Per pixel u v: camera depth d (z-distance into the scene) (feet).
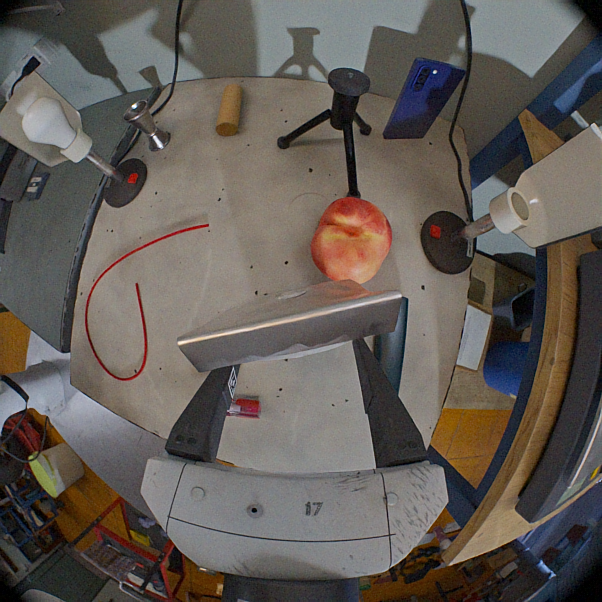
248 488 0.237
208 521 0.190
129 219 1.025
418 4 0.359
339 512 0.209
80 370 0.985
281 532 0.187
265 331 0.264
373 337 0.965
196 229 1.010
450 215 0.938
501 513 0.421
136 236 1.018
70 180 1.067
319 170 1.014
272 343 0.280
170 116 1.064
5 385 0.888
